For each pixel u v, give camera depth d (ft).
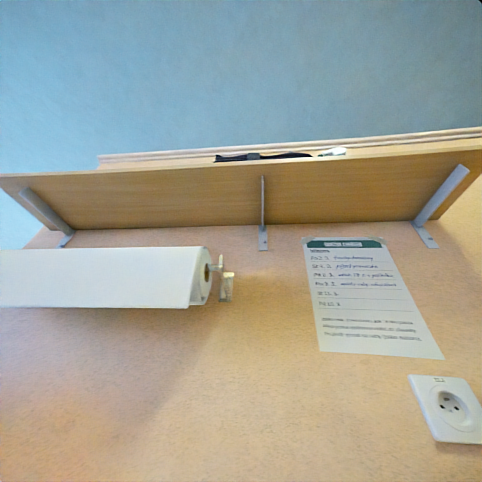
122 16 4.252
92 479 1.056
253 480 1.000
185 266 1.231
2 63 4.950
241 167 1.598
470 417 1.057
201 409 1.182
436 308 1.424
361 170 1.567
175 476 1.032
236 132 5.782
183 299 1.093
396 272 1.615
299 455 1.037
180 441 1.107
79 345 1.474
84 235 2.212
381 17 4.100
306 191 1.735
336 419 1.107
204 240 2.012
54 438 1.169
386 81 4.807
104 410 1.223
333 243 1.849
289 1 3.989
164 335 1.465
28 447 1.157
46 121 5.852
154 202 1.908
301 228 2.001
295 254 1.812
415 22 4.137
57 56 4.786
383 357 1.266
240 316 1.505
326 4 4.001
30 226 9.294
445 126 5.466
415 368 1.221
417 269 1.619
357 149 2.841
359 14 4.079
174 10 4.145
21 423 1.227
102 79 5.037
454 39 4.291
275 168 1.590
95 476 1.061
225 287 1.561
